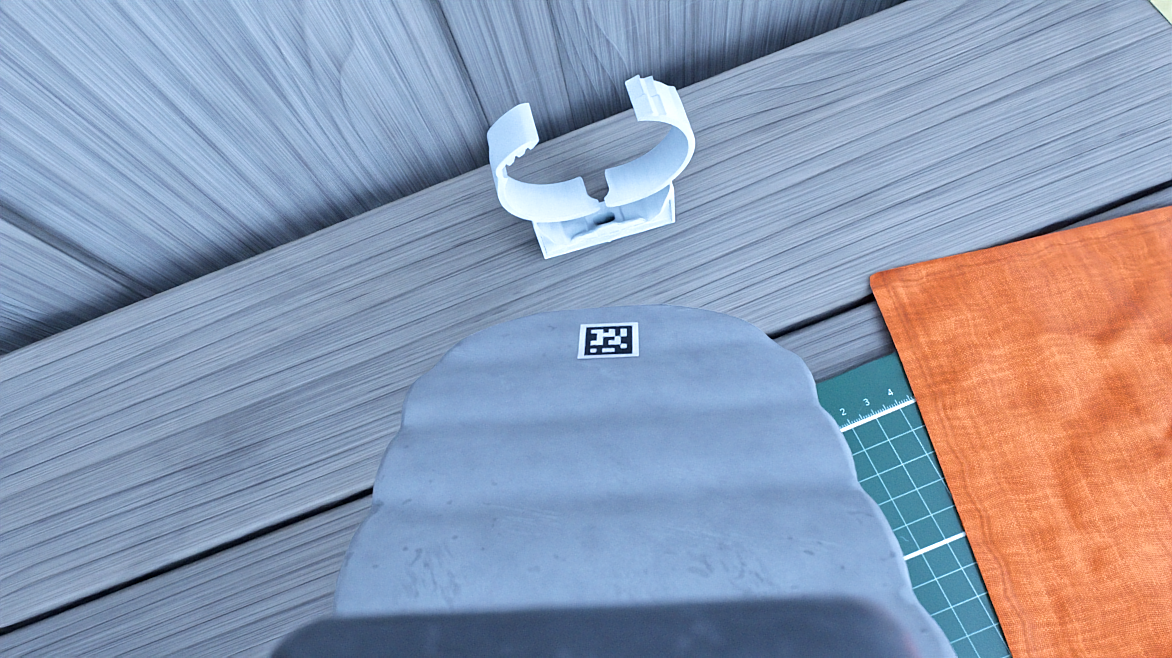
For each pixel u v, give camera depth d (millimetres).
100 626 295
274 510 302
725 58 384
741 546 112
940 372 275
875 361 282
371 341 323
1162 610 237
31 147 287
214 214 358
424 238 338
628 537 115
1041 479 257
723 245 313
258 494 305
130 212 337
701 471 129
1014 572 248
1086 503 252
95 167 306
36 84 263
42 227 327
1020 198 300
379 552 118
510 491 129
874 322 291
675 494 125
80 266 348
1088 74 315
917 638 95
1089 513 251
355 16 283
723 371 155
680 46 363
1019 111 314
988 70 323
